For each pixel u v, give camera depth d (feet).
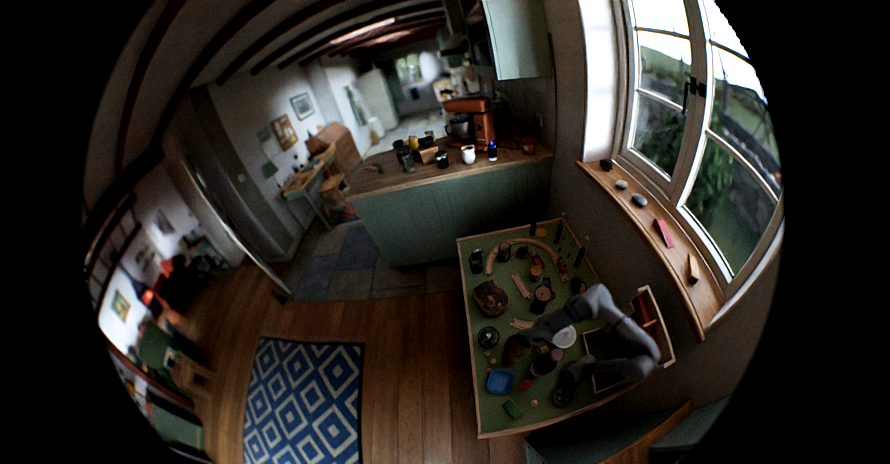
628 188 2.137
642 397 1.078
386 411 3.235
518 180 4.169
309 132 9.761
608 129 2.420
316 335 4.982
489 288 2.920
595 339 2.058
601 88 2.036
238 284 7.326
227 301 6.553
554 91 2.914
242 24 1.988
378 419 3.088
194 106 3.296
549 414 1.560
